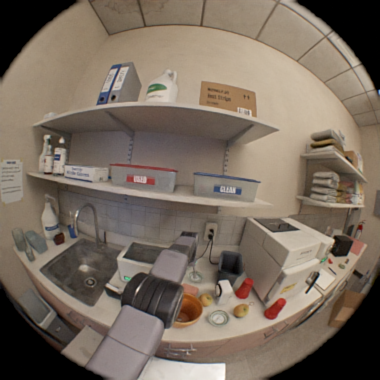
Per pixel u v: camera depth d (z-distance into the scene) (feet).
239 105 1.506
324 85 2.268
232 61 2.302
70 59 1.360
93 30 1.197
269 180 2.602
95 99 2.347
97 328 0.813
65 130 2.025
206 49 2.254
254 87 2.387
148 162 2.529
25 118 0.955
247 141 2.230
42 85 1.016
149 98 1.553
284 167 2.580
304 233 1.581
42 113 1.439
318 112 2.427
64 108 2.144
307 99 2.389
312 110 2.426
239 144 2.522
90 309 0.797
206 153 2.531
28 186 1.441
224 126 1.729
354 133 2.466
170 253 0.728
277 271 1.226
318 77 2.169
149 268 1.525
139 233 2.631
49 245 1.544
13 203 0.927
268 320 0.837
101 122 1.826
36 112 1.232
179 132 2.342
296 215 2.673
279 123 2.479
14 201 0.963
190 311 1.125
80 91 2.288
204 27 2.110
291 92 2.381
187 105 1.312
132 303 0.357
